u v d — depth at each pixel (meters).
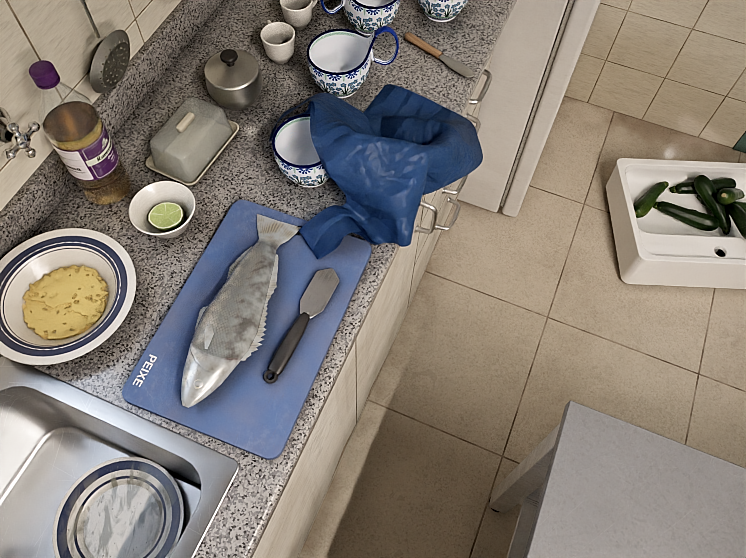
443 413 1.780
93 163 0.947
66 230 0.971
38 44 0.900
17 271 0.943
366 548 1.611
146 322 0.939
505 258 2.023
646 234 1.894
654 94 2.201
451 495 1.675
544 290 1.970
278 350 0.898
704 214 1.984
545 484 0.989
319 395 0.891
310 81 1.176
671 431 1.766
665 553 0.935
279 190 1.057
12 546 0.945
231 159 1.086
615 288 1.978
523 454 1.729
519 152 1.809
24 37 0.873
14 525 0.959
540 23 1.431
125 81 1.082
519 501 1.477
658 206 2.026
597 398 1.808
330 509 1.654
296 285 0.961
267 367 0.898
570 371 1.845
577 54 1.460
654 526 0.953
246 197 1.049
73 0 0.931
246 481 0.834
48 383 0.890
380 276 0.984
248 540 0.800
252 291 0.919
